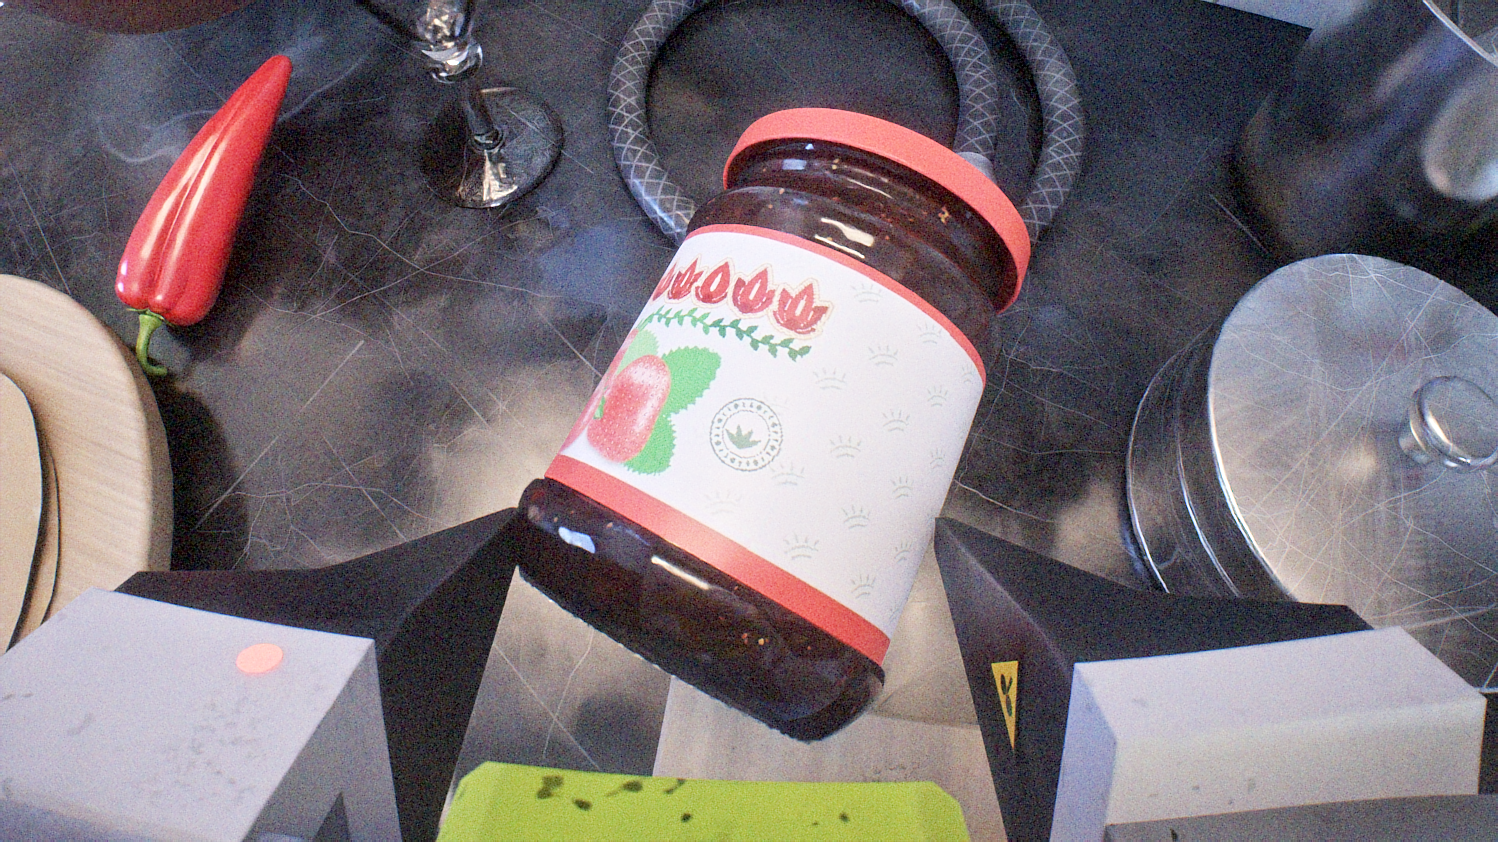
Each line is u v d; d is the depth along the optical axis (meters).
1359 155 0.243
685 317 0.140
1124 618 0.082
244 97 0.328
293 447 0.274
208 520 0.257
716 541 0.111
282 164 0.359
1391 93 0.225
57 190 0.356
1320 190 0.262
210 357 0.298
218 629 0.075
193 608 0.082
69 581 0.211
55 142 0.376
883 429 0.124
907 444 0.125
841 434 0.122
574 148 0.355
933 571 0.237
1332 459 0.187
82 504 0.227
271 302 0.313
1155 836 0.058
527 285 0.313
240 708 0.064
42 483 0.225
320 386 0.289
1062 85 0.337
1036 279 0.299
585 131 0.360
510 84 0.381
